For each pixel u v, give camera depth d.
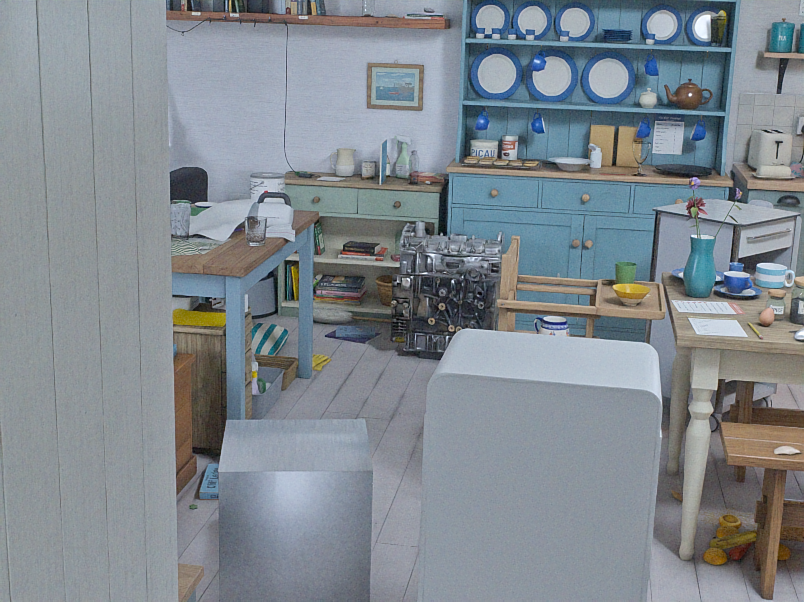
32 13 1.128
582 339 2.911
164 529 1.607
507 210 5.843
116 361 1.396
